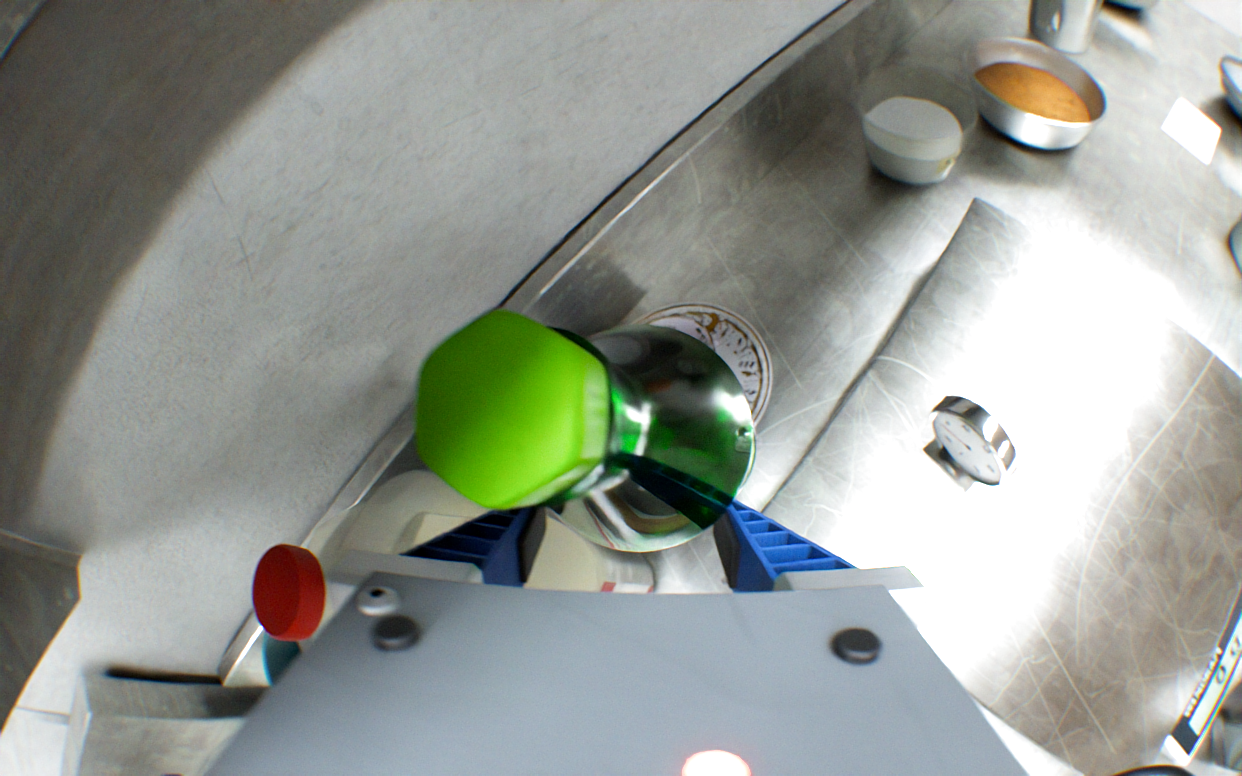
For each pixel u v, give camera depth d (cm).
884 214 42.6
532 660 5.4
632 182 39.4
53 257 13.7
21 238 11.6
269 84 18.5
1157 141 34.8
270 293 25.6
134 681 26.8
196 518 28.6
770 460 37.9
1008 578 24.2
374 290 31.0
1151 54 38.4
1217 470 20.1
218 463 28.3
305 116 21.1
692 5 33.0
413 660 5.1
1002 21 48.0
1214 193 30.2
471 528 12.0
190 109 16.1
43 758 18.4
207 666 35.4
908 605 7.8
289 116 20.4
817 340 40.2
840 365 38.9
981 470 24.6
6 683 9.1
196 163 18.0
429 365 6.8
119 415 20.8
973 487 26.9
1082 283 28.4
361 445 37.7
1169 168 33.4
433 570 8.3
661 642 5.8
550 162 34.8
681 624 6.2
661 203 40.7
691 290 45.7
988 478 24.3
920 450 28.8
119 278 17.6
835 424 31.2
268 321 26.4
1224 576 17.5
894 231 41.6
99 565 22.6
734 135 41.4
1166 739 15.3
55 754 20.0
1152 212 33.0
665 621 6.3
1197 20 36.8
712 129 39.3
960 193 40.9
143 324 19.9
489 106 28.6
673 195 41.1
